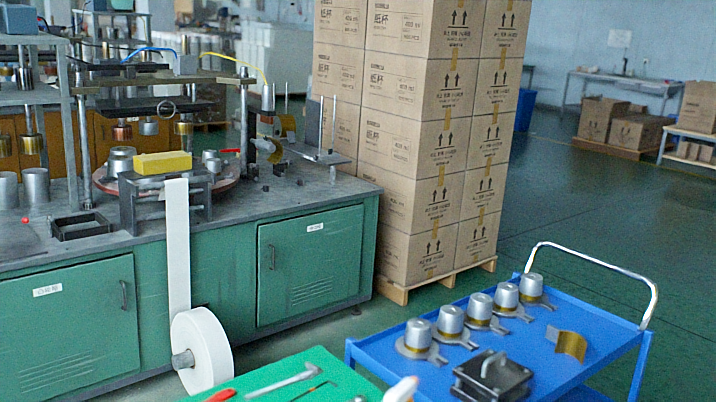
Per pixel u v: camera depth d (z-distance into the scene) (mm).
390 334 1919
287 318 3189
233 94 11121
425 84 3326
